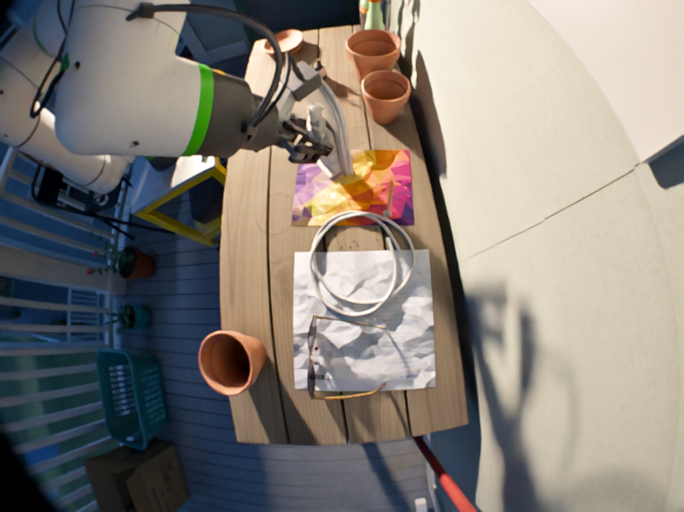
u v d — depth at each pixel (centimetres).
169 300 115.1
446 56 35.5
